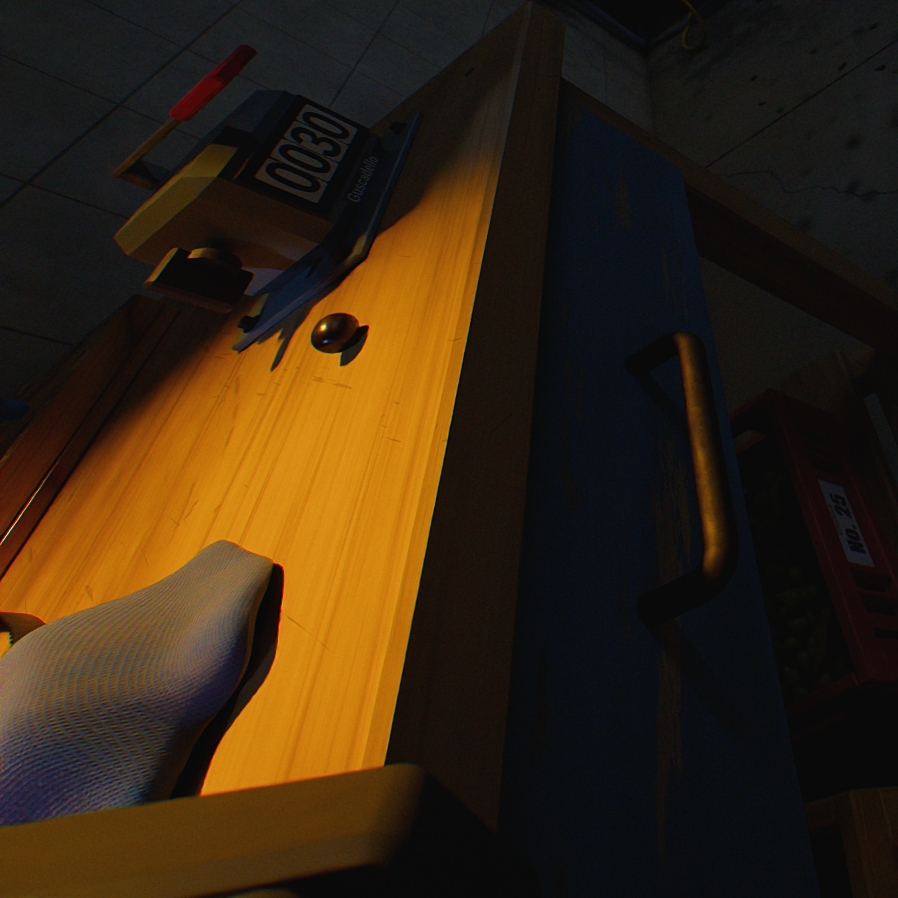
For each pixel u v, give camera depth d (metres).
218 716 0.193
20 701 0.177
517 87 0.419
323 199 0.392
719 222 0.621
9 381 0.649
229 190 0.359
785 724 0.256
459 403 0.231
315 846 0.068
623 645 0.231
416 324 0.280
